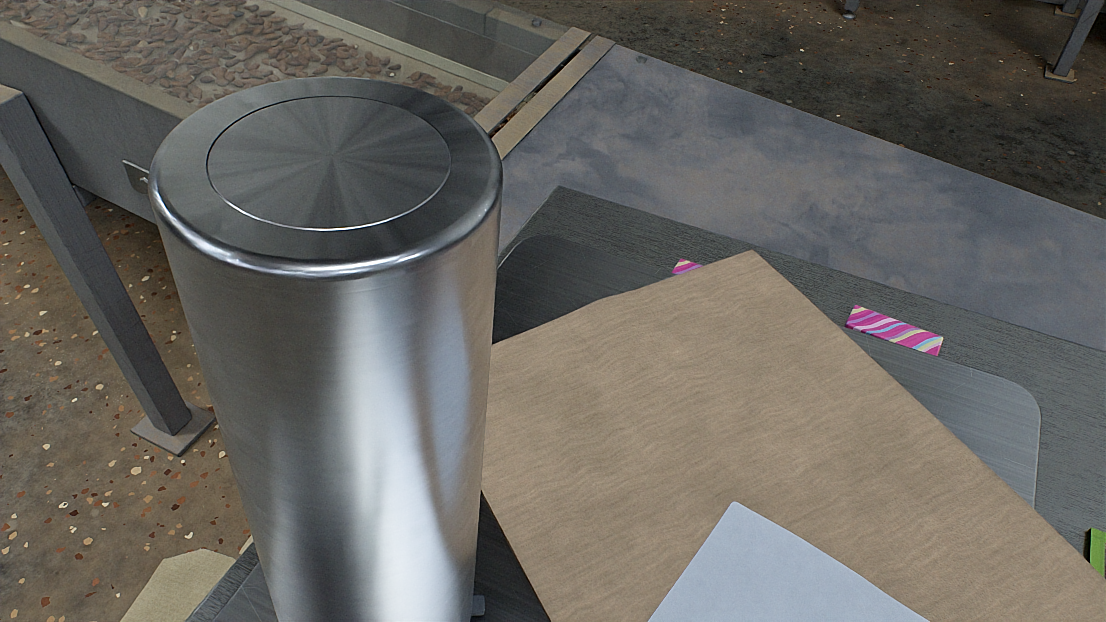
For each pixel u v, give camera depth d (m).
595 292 0.462
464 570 0.268
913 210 0.920
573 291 0.463
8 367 1.605
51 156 1.082
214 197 0.158
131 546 1.329
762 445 0.380
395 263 0.152
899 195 0.936
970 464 0.374
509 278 0.471
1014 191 0.966
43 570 1.298
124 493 1.400
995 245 0.893
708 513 0.355
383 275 0.152
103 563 1.307
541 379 0.411
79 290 1.228
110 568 1.301
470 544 0.263
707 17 2.713
